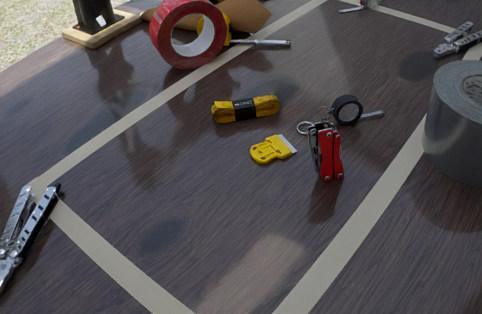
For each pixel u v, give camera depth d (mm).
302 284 429
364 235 466
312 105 645
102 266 462
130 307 423
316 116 625
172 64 728
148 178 560
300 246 464
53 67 817
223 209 512
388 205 493
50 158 608
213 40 735
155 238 488
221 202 520
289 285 430
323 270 439
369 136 584
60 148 623
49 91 749
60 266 465
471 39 735
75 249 482
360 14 865
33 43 3055
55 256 476
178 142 608
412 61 718
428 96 641
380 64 716
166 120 648
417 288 409
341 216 489
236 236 481
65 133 649
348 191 515
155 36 692
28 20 3453
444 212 476
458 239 446
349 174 536
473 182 496
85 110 690
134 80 742
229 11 789
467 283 404
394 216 481
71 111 692
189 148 597
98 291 439
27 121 686
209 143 601
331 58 740
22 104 728
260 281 436
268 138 588
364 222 479
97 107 692
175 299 427
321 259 449
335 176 528
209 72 737
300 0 936
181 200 528
